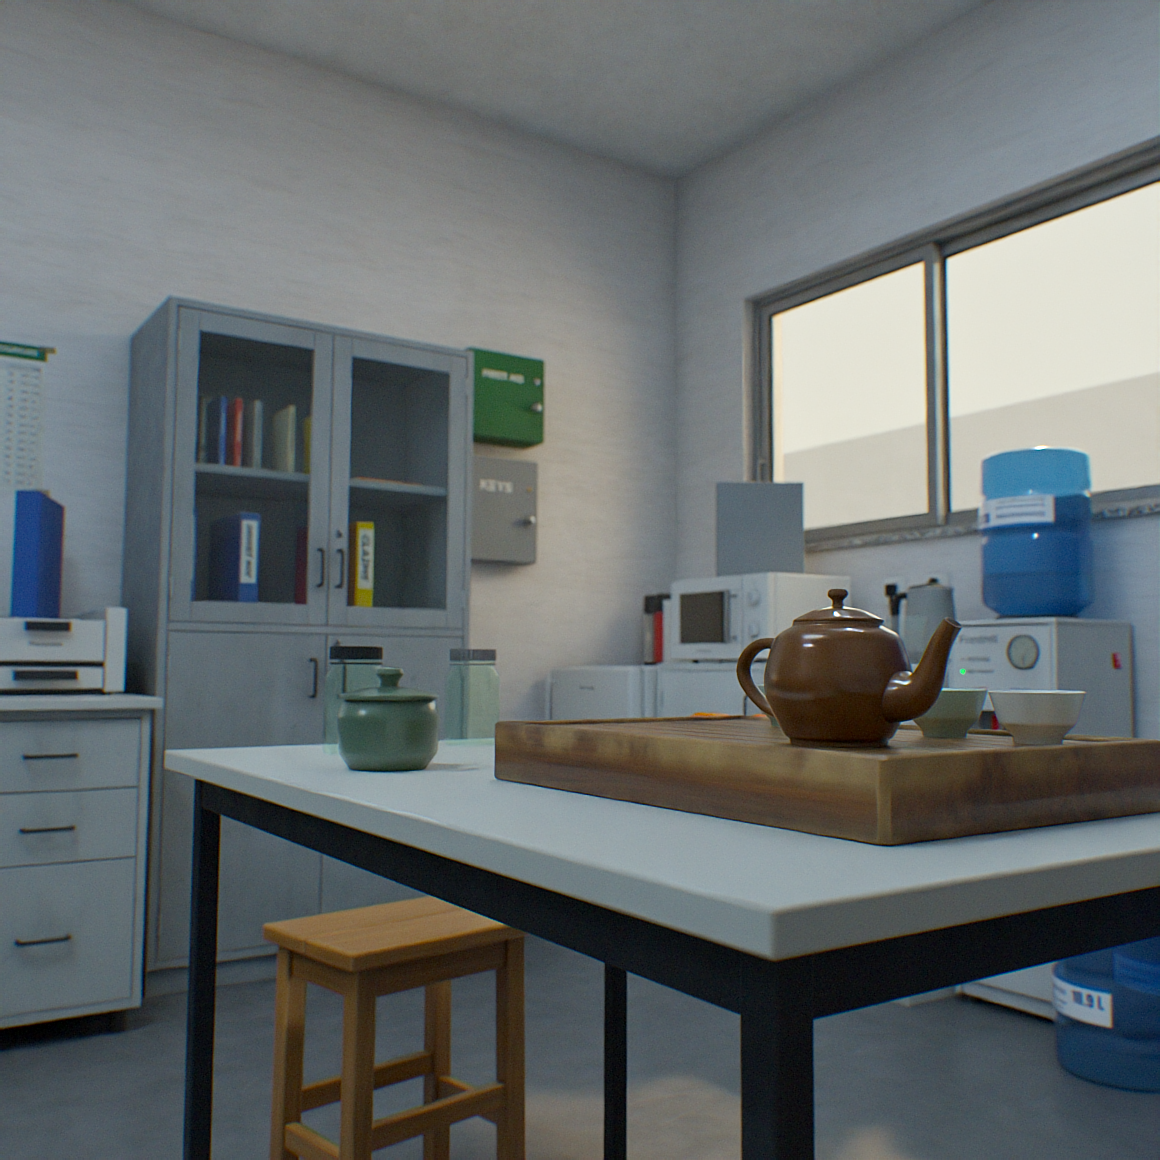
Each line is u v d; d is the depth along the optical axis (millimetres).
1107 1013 2250
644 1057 2410
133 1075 2287
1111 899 646
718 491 3614
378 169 3789
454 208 3946
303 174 3637
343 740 1045
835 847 615
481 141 4025
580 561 4160
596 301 4272
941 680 716
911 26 3432
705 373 4312
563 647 4096
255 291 3525
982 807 664
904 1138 2002
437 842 709
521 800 822
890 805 619
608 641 4211
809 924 470
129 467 3235
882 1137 2006
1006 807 677
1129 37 2936
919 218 3484
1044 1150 1956
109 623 2804
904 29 3448
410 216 3847
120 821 2549
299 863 3035
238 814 1142
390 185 3811
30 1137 1985
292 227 3606
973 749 729
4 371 3109
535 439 3926
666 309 4464
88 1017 2660
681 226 4479
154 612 2906
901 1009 2759
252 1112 2101
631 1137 2000
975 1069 2349
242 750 1284
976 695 846
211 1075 1242
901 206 3546
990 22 3300
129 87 3345
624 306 4346
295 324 3118
